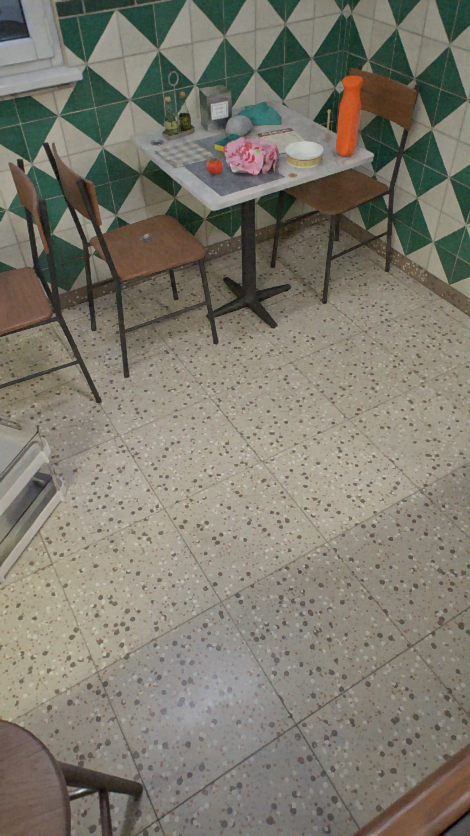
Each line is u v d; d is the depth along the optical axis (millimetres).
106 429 2293
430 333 2641
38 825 795
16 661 1686
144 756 1512
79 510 2034
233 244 3127
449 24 2240
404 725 1545
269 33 2527
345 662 1658
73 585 1842
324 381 2446
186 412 2344
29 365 2565
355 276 2965
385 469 2121
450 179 2508
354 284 2918
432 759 1491
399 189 2786
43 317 2053
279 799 1440
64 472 2151
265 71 2622
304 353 2571
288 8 2504
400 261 2973
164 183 2704
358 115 2100
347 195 2601
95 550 1925
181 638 1717
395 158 2733
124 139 2486
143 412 2351
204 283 2401
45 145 2090
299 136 2326
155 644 1707
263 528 1964
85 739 1542
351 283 2925
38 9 2072
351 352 2567
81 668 1667
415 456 2158
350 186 2658
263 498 2048
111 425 2306
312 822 1408
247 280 2698
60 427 2306
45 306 2093
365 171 2940
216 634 1722
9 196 2392
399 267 2997
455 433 2229
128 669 1661
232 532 1957
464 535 1927
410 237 2846
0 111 2191
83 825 1417
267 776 1474
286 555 1893
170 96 2474
